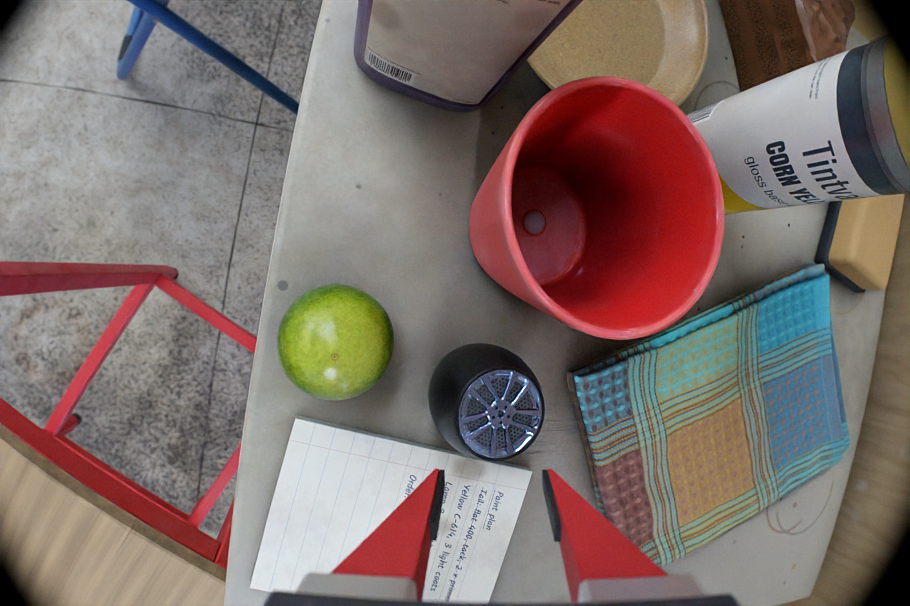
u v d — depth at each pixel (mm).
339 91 243
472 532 270
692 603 76
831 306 343
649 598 89
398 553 114
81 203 969
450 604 81
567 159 250
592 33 272
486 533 273
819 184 182
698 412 296
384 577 101
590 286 247
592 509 132
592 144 228
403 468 258
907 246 360
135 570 273
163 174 1011
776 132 188
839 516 380
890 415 354
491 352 230
